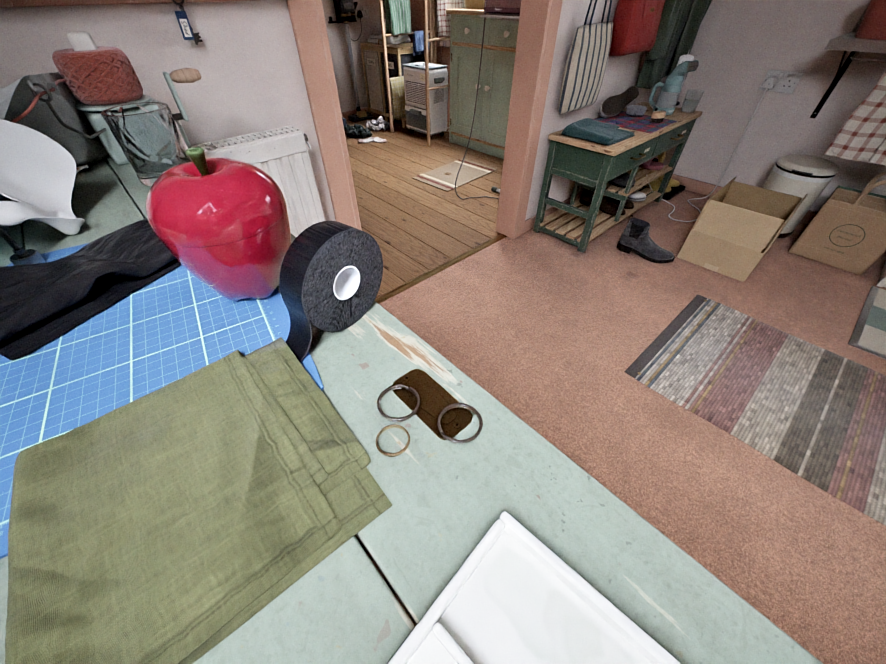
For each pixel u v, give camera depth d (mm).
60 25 622
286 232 303
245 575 175
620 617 150
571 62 1473
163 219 249
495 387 1233
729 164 2173
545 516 195
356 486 206
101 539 185
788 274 1690
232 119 853
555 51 1452
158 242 370
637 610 165
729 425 1113
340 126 1019
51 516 191
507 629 156
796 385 1220
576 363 1308
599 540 186
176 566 176
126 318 313
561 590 166
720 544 881
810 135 1875
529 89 1492
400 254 1856
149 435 225
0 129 399
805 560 855
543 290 1623
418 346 288
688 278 1676
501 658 149
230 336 295
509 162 1735
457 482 209
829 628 765
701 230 1675
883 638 752
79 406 247
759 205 1767
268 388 251
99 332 301
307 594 171
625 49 1578
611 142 1544
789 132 1926
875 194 1787
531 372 1279
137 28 682
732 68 1972
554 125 1698
